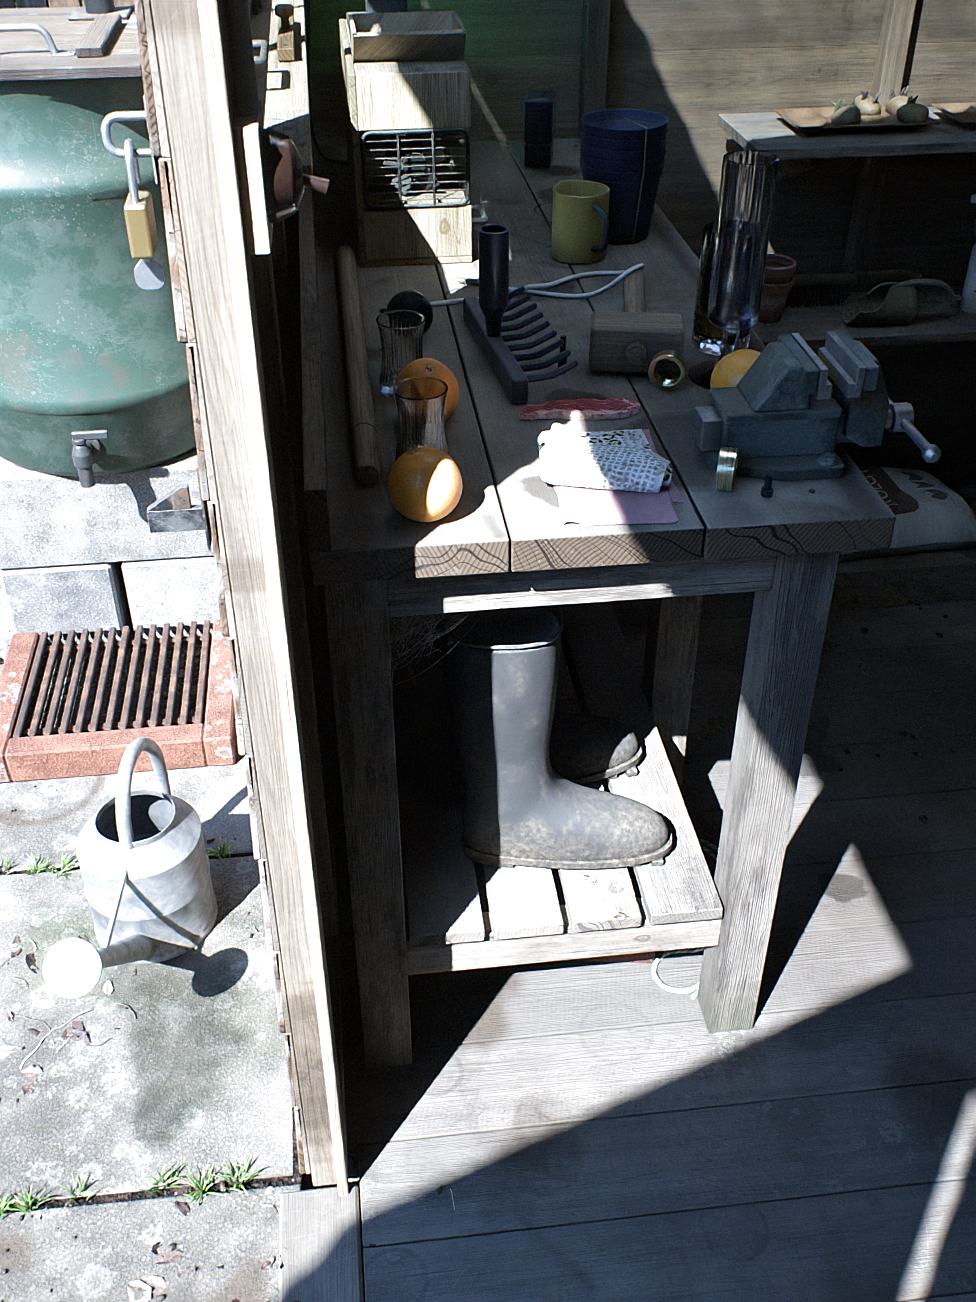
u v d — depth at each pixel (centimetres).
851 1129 171.1
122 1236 159.3
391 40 181.5
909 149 239.0
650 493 136.0
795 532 132.4
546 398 156.3
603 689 207.3
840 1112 173.2
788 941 197.5
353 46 182.1
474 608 138.2
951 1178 165.4
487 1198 163.3
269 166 92.7
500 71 252.4
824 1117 172.6
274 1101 175.0
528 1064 179.6
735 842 162.9
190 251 95.0
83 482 226.7
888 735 237.6
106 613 255.2
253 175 91.7
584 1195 163.6
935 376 302.3
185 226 93.9
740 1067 179.0
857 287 282.4
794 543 133.2
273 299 136.0
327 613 135.0
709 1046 181.9
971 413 309.2
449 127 184.1
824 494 136.6
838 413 137.9
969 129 246.8
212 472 105.5
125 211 95.2
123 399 224.9
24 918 202.0
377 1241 158.8
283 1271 155.3
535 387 158.9
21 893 206.3
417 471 127.3
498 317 161.3
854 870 209.7
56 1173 166.4
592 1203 162.7
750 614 270.1
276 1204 162.7
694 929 172.1
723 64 256.6
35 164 201.2
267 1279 154.9
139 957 186.9
